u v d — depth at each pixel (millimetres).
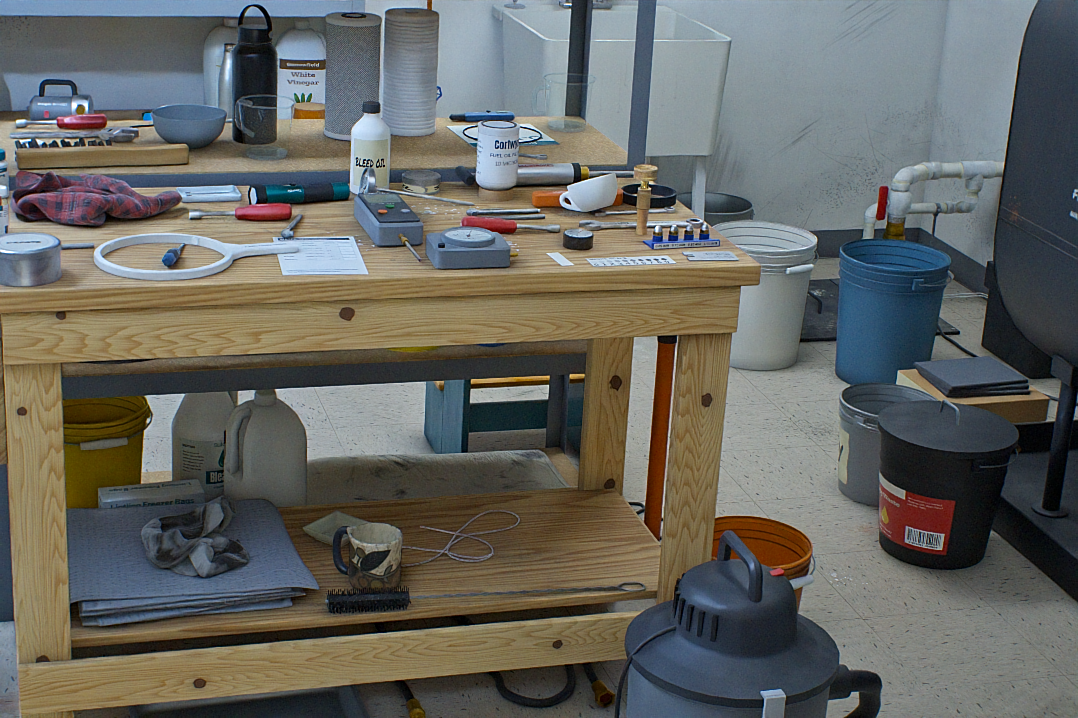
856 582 4151
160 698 3238
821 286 6181
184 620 3300
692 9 6098
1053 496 4513
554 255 3247
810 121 6351
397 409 4981
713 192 6312
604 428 3891
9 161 3574
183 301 2997
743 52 6198
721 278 3249
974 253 6251
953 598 4102
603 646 3451
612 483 3941
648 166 3384
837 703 3647
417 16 3863
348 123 3857
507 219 3438
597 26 5906
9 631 3741
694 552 3459
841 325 5336
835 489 4633
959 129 6309
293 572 3387
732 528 3872
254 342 3065
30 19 5539
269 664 3274
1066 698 3712
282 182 3629
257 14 5277
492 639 3381
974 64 6194
